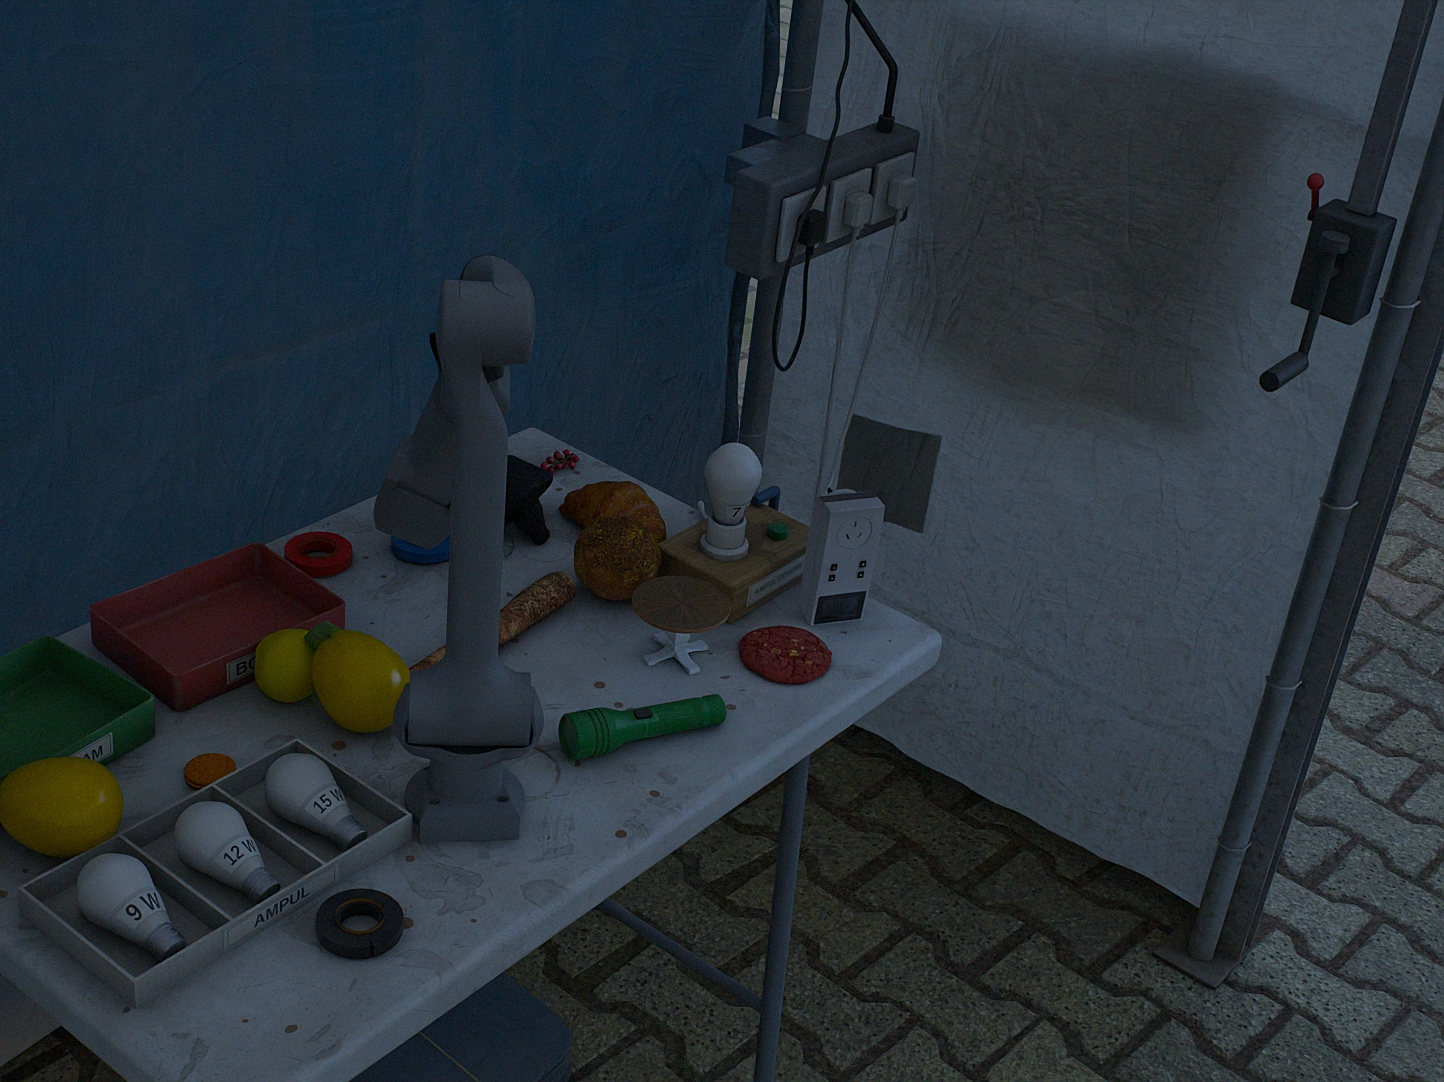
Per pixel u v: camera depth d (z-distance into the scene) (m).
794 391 3.000
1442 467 4.234
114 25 1.902
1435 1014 2.775
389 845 1.717
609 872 1.742
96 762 1.669
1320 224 2.252
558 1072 2.454
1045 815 2.969
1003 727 2.964
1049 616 2.842
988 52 2.572
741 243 2.487
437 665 1.718
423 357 2.475
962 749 3.028
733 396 3.084
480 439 1.624
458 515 1.654
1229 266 2.485
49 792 1.626
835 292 2.876
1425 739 3.348
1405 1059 2.688
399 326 2.414
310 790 1.706
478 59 2.338
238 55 2.063
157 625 1.970
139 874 1.589
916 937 2.794
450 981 1.607
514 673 1.730
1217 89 2.414
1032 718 2.938
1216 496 2.618
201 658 1.930
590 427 2.816
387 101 2.253
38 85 1.870
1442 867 3.055
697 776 1.858
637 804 1.813
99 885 1.571
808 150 2.542
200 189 2.092
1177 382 2.589
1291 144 2.389
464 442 1.628
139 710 1.789
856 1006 2.666
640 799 1.820
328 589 1.980
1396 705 3.434
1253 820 2.680
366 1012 1.559
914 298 2.788
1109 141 2.520
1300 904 2.945
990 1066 2.600
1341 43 2.302
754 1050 2.580
